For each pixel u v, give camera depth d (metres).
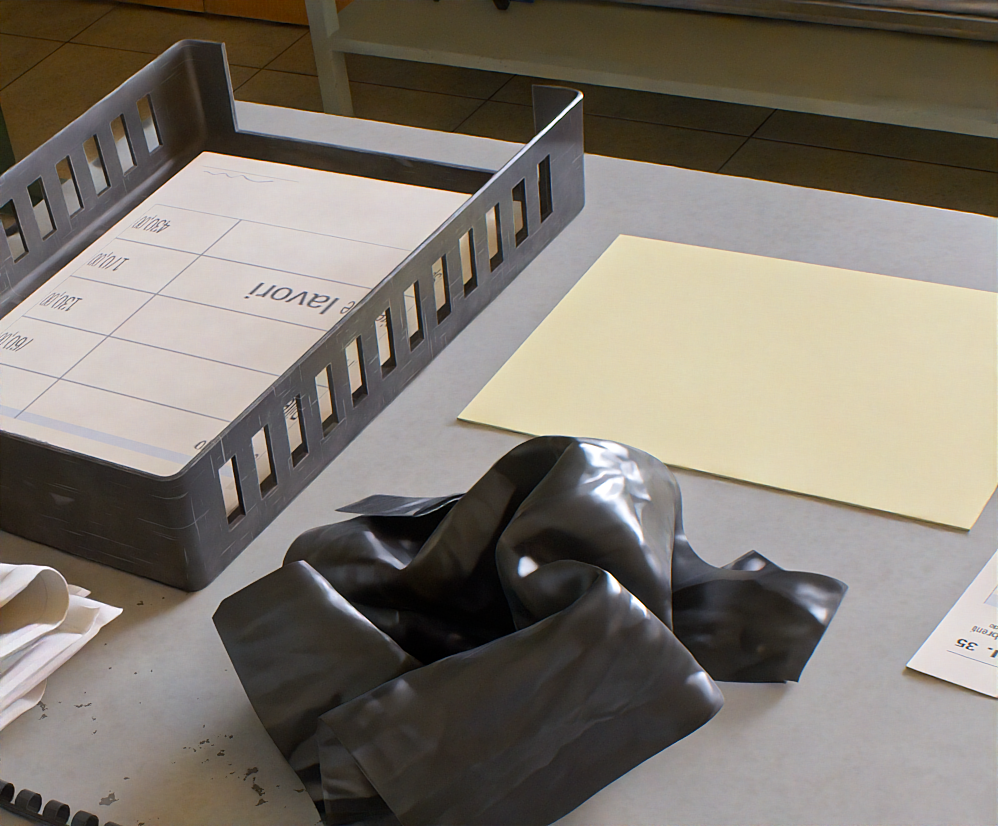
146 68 1.200
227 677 0.879
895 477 0.880
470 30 2.859
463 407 0.990
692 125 2.913
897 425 0.906
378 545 0.837
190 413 1.022
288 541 0.940
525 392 0.986
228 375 1.041
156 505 0.899
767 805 0.759
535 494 0.782
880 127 2.801
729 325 0.991
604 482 0.785
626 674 0.744
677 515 0.864
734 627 0.812
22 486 0.956
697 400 0.952
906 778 0.754
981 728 0.764
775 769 0.771
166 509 0.896
